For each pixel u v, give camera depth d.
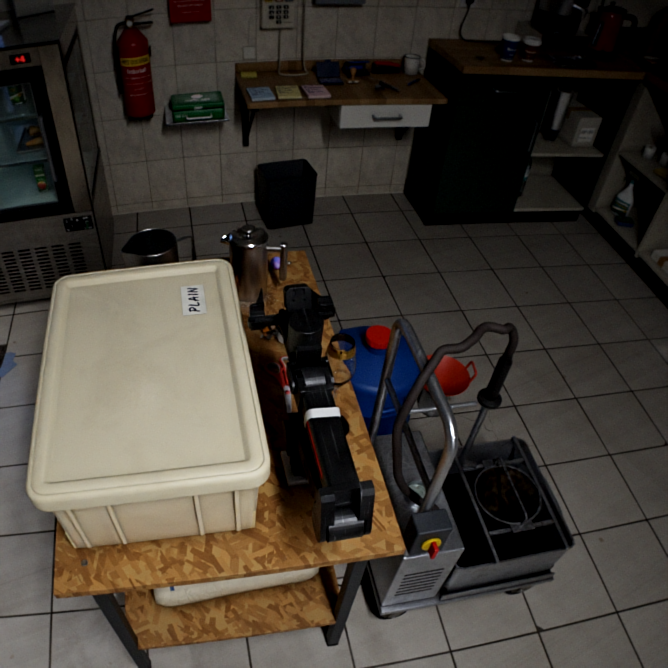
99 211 2.557
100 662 1.649
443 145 2.731
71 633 1.705
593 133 2.832
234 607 1.544
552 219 3.186
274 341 1.479
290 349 1.039
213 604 1.549
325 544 1.115
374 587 1.649
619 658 1.613
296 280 1.641
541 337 2.544
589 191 3.020
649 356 2.470
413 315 2.632
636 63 2.549
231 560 1.095
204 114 2.623
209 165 3.080
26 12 2.069
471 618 1.723
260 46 2.614
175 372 1.110
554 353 2.476
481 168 2.814
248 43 2.589
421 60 2.664
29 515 1.973
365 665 1.641
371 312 2.645
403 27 2.610
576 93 2.939
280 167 3.017
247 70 2.685
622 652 1.625
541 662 1.622
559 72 2.429
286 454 1.236
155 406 1.056
